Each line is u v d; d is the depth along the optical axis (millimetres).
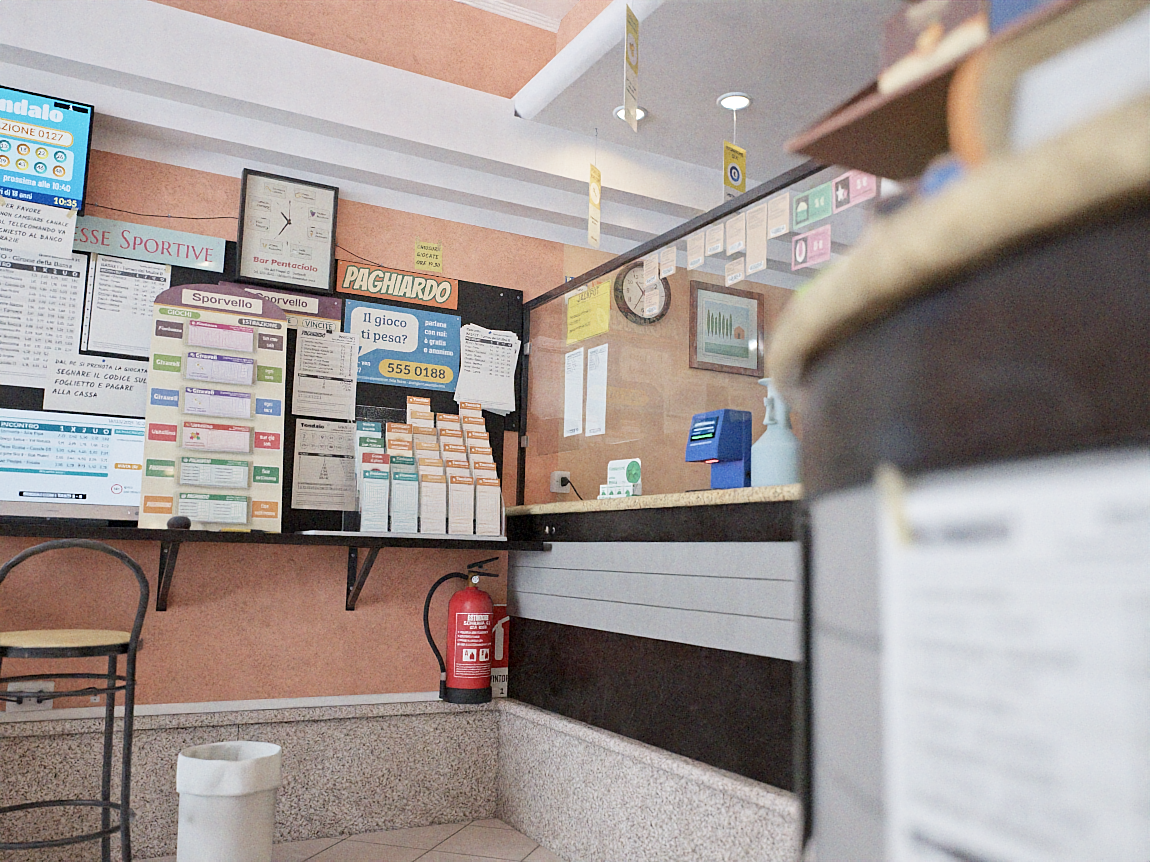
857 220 4191
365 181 3341
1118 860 345
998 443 406
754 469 2421
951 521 446
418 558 3328
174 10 2874
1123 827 344
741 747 2276
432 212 3479
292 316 3180
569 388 3258
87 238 2898
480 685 3203
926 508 464
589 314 3175
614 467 3201
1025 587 398
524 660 3334
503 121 3383
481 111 3345
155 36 2840
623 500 2756
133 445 2809
